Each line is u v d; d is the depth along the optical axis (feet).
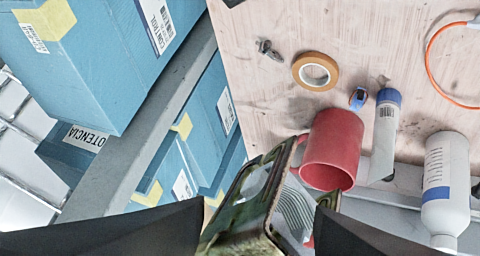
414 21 1.084
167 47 1.472
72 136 1.669
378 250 0.208
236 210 0.389
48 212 4.476
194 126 1.763
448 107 1.316
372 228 0.270
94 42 1.048
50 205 4.426
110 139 1.369
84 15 0.979
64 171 1.684
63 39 0.925
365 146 1.734
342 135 1.485
